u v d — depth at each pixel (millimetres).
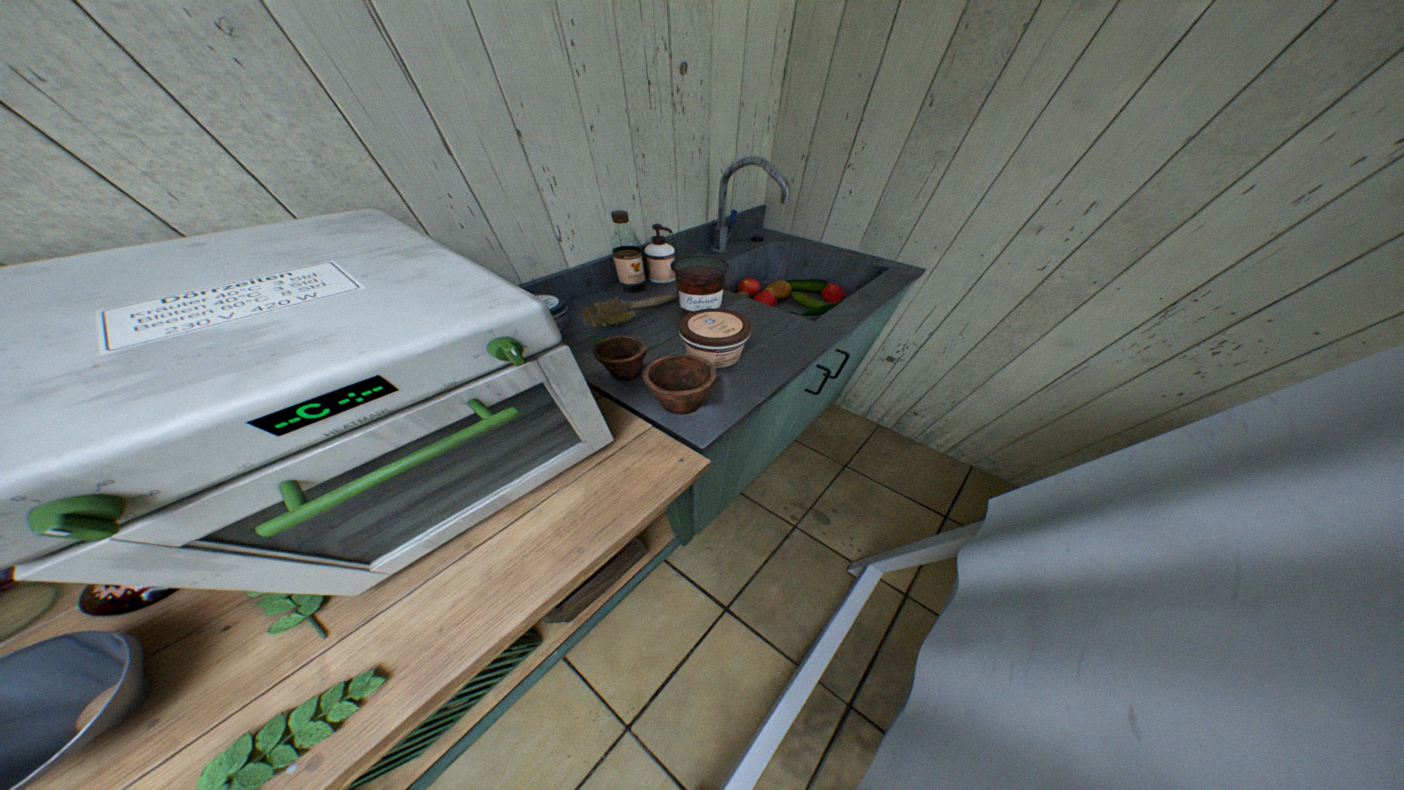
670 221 953
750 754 730
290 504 237
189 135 381
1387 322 649
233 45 367
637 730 894
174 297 285
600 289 906
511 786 821
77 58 319
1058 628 315
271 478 243
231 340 246
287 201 458
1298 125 567
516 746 868
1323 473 230
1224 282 729
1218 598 235
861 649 1026
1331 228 614
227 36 362
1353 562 198
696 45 707
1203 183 658
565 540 442
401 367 253
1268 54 541
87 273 311
